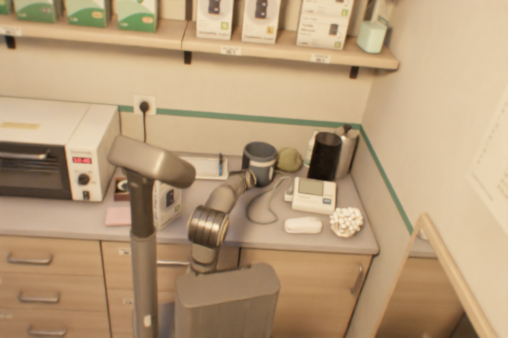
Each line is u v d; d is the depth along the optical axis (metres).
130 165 0.760
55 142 1.368
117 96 1.678
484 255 0.920
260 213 1.535
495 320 0.871
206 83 1.660
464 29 1.056
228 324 0.892
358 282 1.562
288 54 1.358
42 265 1.468
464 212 1.004
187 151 1.823
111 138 1.550
